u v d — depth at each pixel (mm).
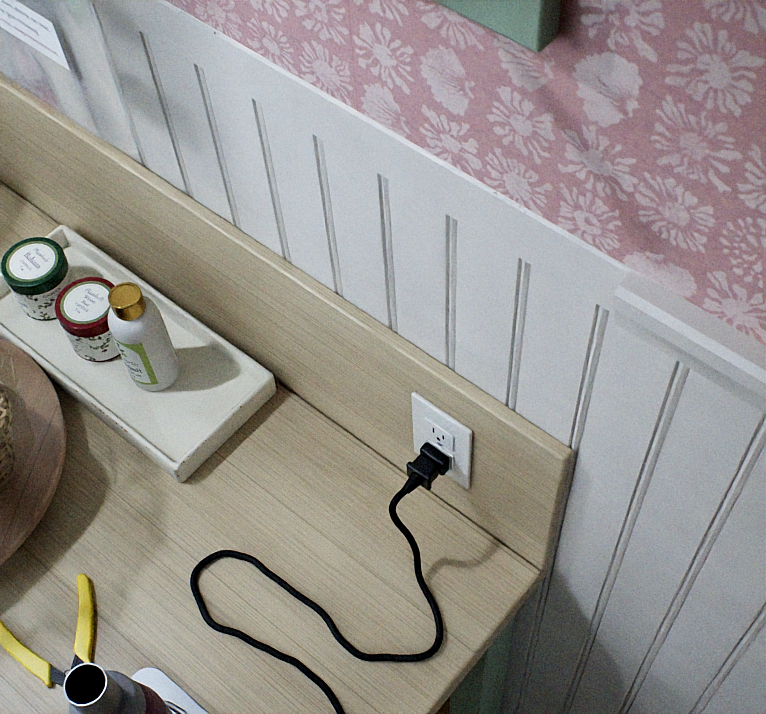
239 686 1070
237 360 1251
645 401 803
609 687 1280
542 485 985
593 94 623
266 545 1150
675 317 688
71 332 1227
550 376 870
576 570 1105
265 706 1059
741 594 909
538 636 1322
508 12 590
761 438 740
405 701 1057
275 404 1243
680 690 1142
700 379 739
